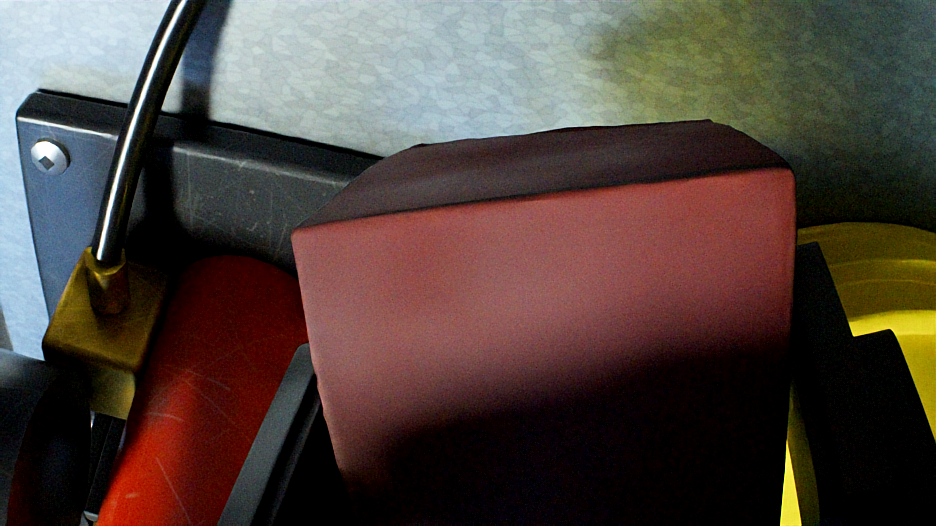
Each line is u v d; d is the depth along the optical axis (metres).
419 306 0.077
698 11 0.158
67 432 0.164
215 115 0.180
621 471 0.080
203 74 0.171
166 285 0.194
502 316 0.076
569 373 0.078
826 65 0.165
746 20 0.159
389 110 0.179
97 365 0.173
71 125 0.167
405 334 0.079
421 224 0.074
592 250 0.073
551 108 0.178
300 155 0.181
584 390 0.078
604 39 0.164
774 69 0.167
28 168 0.176
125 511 0.144
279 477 0.085
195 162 0.175
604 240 0.072
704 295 0.073
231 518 0.080
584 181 0.074
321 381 0.081
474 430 0.081
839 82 0.168
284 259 0.199
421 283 0.076
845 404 0.064
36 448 0.142
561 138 0.110
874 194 0.193
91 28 0.160
